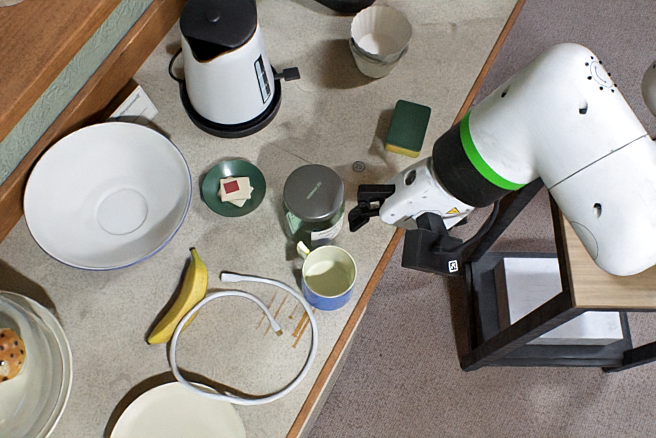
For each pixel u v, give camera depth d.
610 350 1.759
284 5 1.233
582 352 1.754
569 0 2.414
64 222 1.007
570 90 0.574
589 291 1.086
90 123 1.101
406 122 1.107
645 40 2.357
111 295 1.003
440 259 0.735
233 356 0.975
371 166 1.108
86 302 0.997
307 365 0.966
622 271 0.585
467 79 1.184
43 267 1.016
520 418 1.825
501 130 0.621
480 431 1.807
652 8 2.416
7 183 0.987
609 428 1.824
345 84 1.170
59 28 0.639
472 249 1.755
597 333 1.673
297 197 0.929
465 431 1.805
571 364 1.752
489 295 1.806
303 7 1.233
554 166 0.592
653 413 1.845
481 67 1.196
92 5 0.651
